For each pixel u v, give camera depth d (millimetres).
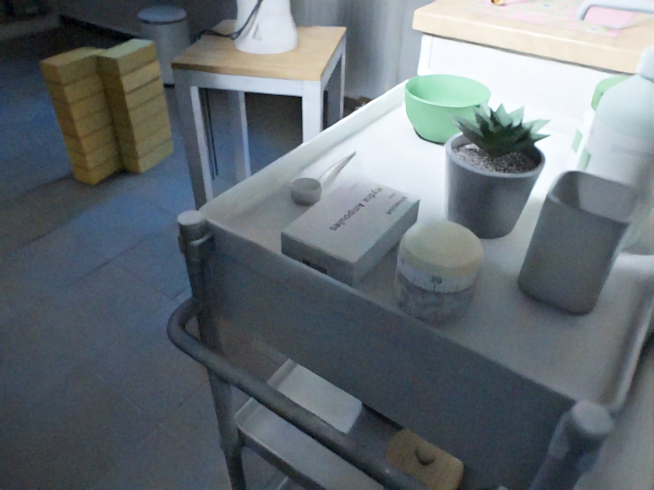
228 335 1429
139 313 1490
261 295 467
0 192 1982
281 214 507
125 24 3372
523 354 372
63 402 1251
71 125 1890
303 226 443
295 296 436
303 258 437
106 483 1096
